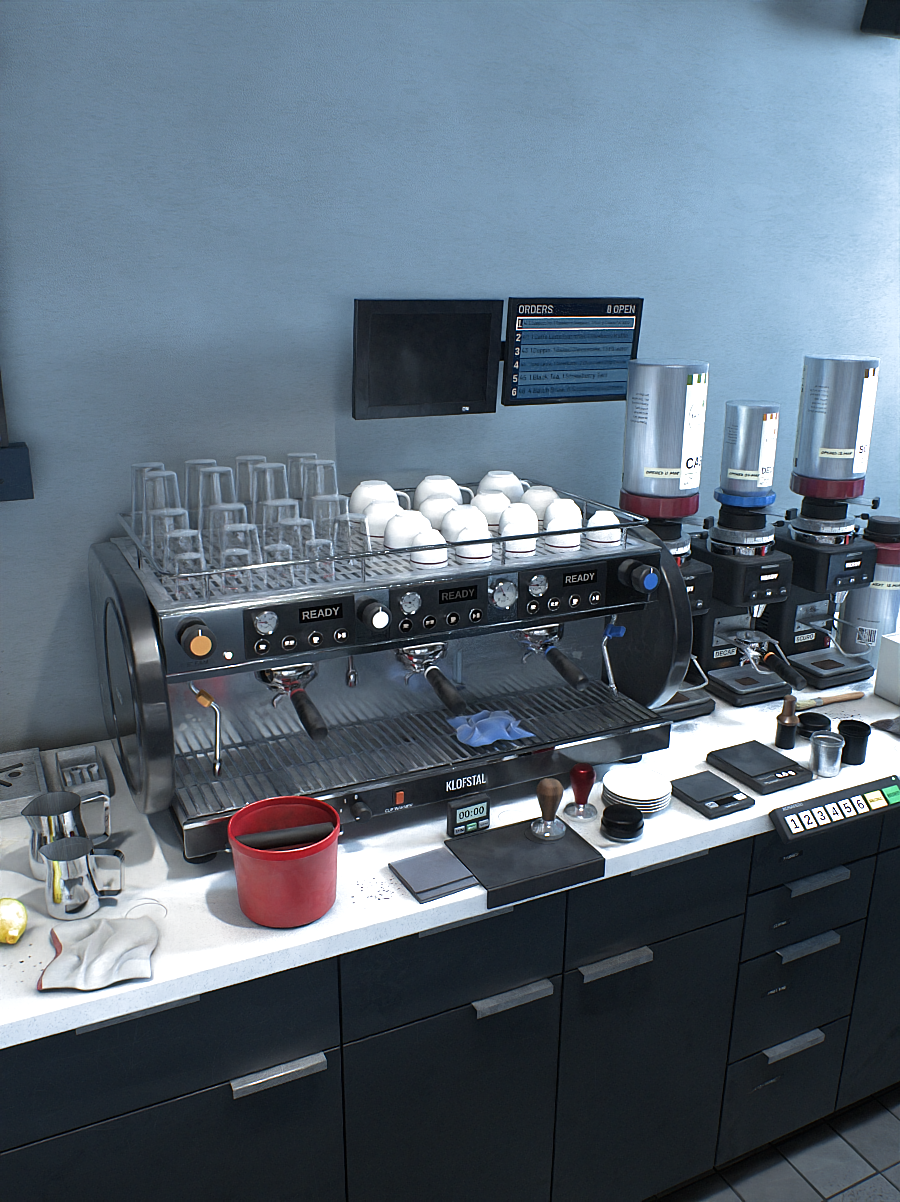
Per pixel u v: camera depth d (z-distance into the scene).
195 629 1.440
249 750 1.715
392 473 2.102
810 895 1.900
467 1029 1.607
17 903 1.382
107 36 1.656
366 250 1.948
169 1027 1.364
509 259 2.084
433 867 1.548
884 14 2.204
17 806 1.692
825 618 2.353
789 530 2.303
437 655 1.706
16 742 1.913
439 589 1.628
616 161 2.129
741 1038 1.930
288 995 1.436
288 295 1.907
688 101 2.164
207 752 1.706
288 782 1.677
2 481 1.683
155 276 1.794
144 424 1.856
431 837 1.650
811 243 2.416
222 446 1.931
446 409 1.969
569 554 1.760
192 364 1.864
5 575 1.822
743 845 1.775
